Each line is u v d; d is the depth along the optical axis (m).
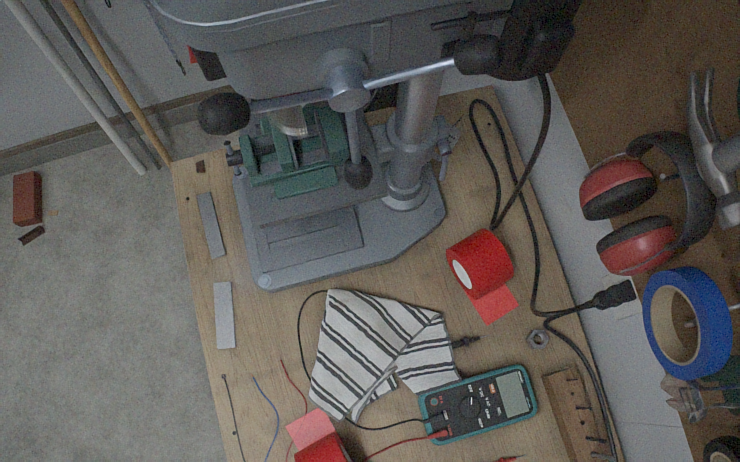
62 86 1.577
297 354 0.860
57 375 1.706
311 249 0.871
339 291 0.867
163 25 1.475
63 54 1.449
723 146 0.376
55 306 1.772
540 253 0.911
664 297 0.534
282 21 0.334
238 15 0.317
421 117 0.630
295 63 0.415
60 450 1.637
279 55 0.401
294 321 0.875
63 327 1.752
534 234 0.912
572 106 0.715
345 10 0.340
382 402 0.841
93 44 1.308
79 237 1.842
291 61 0.412
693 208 0.439
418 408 0.839
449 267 0.903
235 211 0.926
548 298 0.889
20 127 1.695
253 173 0.655
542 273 0.901
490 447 0.822
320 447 0.749
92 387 1.698
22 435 1.647
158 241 1.841
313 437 0.822
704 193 0.437
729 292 0.490
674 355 0.518
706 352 0.456
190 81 1.765
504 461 0.802
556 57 0.483
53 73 1.508
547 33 0.448
